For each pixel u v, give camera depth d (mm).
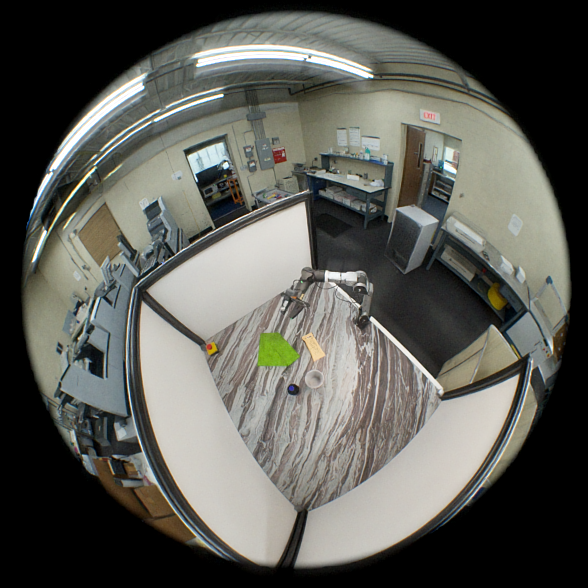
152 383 403
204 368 907
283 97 2351
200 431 457
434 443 347
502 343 555
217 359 1012
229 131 2504
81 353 589
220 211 4727
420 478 210
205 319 1000
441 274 2073
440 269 2137
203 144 3509
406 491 190
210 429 525
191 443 358
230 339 1099
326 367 906
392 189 2547
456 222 1466
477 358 628
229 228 714
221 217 4366
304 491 445
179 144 2090
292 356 976
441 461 211
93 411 398
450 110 596
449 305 1732
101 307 1077
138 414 231
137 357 370
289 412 769
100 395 539
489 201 1015
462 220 1456
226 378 925
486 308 1504
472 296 1703
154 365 477
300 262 1212
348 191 2738
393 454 502
